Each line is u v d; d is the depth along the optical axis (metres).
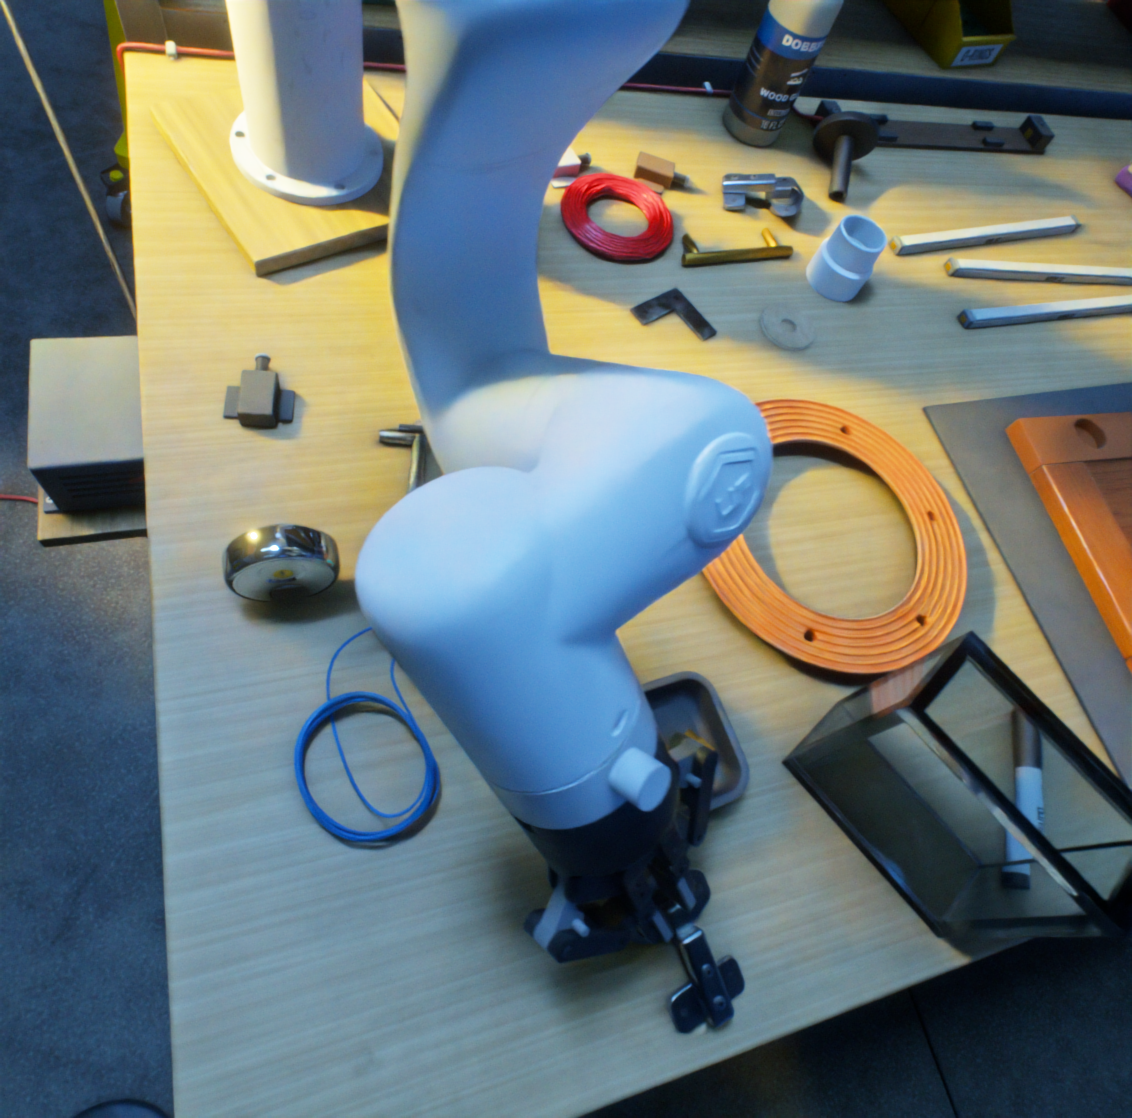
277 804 0.454
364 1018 0.419
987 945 0.521
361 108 0.622
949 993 1.383
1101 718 0.621
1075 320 0.859
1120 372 0.837
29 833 1.157
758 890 0.500
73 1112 1.034
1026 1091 1.341
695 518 0.255
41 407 0.710
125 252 1.648
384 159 0.685
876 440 0.674
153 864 1.178
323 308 0.619
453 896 0.456
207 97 0.666
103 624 1.311
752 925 0.490
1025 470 0.726
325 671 0.495
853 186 0.868
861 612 0.616
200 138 0.644
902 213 0.868
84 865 1.157
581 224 0.715
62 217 1.648
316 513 0.540
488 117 0.220
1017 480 0.717
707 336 0.703
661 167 0.775
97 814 1.189
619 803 0.300
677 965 0.469
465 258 0.287
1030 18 1.124
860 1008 1.335
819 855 0.520
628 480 0.242
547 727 0.260
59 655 1.274
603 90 0.235
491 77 0.203
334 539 0.535
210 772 0.453
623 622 0.268
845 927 0.503
